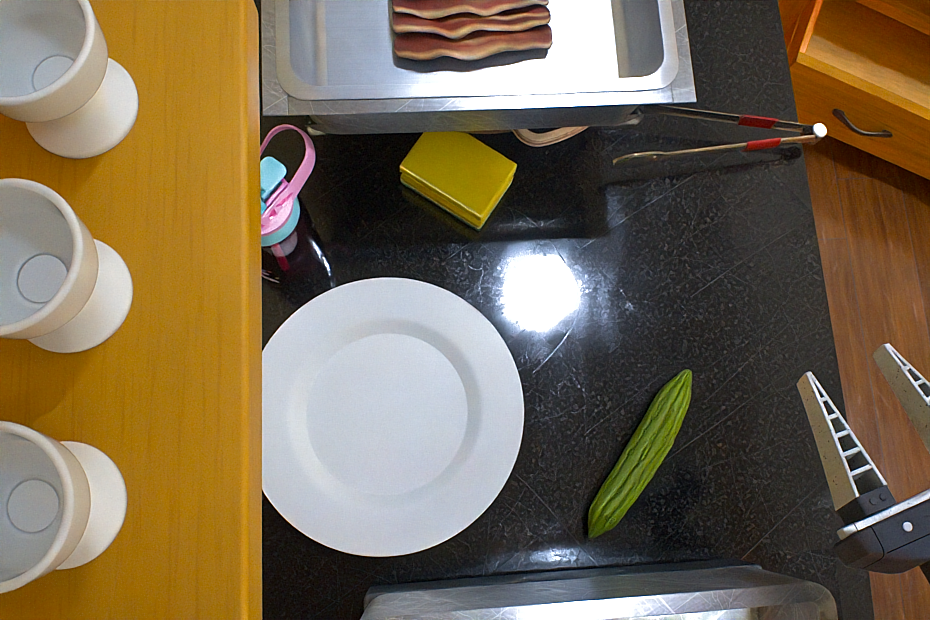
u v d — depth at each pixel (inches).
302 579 29.87
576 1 28.96
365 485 30.50
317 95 24.81
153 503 11.45
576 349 32.44
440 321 31.53
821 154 74.15
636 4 27.86
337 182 33.37
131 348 11.91
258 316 12.86
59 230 10.92
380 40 28.13
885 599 65.64
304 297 32.21
